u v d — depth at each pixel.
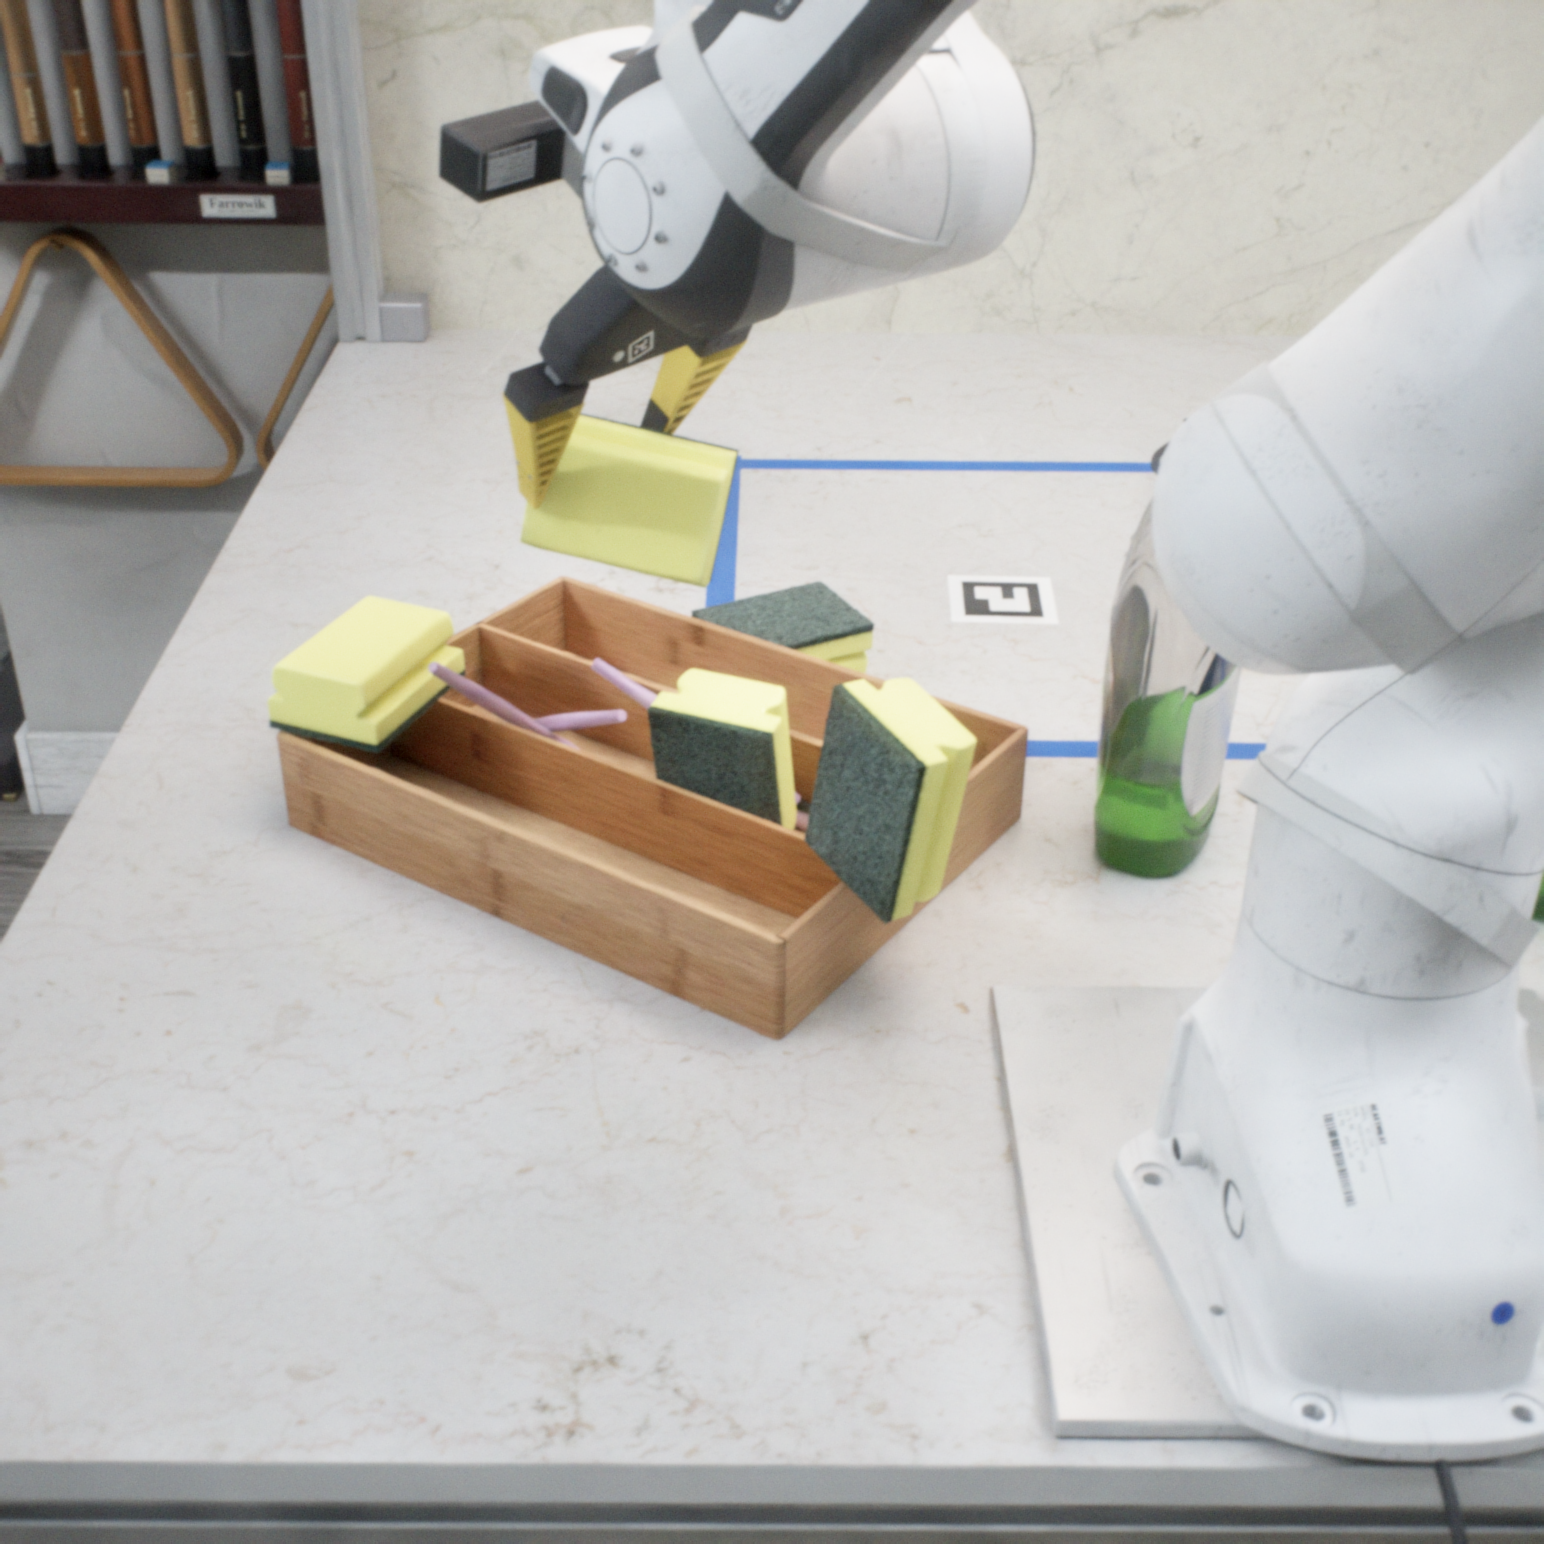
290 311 2.196
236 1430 0.762
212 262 2.169
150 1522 0.784
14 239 2.158
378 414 1.673
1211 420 0.642
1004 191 0.746
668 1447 0.756
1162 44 1.728
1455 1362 0.746
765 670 1.199
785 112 0.641
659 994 0.996
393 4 1.711
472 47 1.729
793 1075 0.944
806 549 1.449
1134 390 1.736
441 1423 0.765
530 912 1.032
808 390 1.730
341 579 1.400
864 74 0.622
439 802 1.037
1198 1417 0.758
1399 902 0.732
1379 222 1.809
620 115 0.688
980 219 0.747
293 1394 0.777
